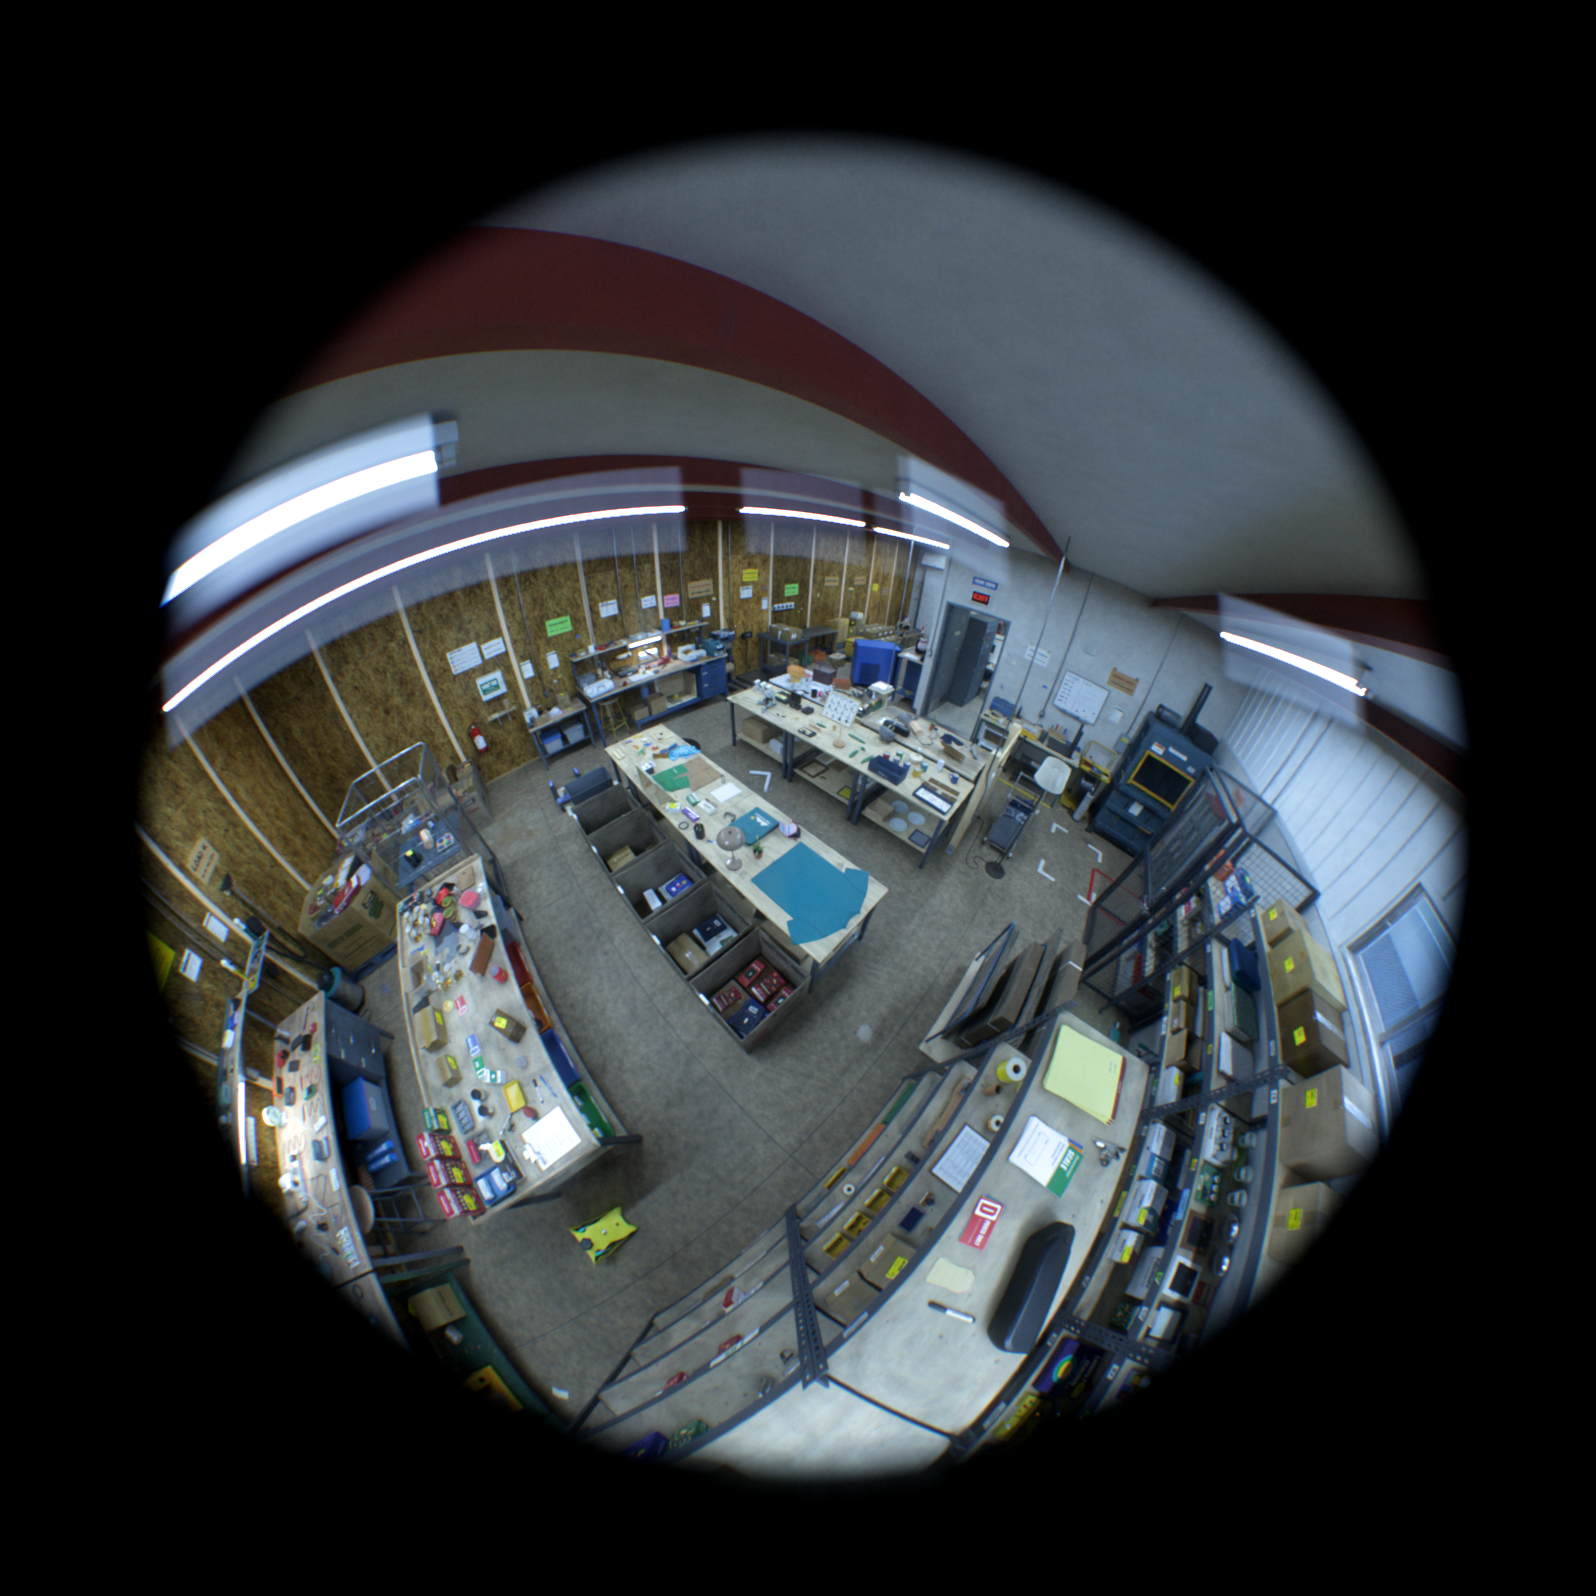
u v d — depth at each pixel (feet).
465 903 5.885
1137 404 0.662
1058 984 5.498
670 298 0.458
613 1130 4.750
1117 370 0.514
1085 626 11.474
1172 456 0.900
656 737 12.152
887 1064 6.977
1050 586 11.707
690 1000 7.906
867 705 13.785
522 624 11.362
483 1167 2.469
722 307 0.579
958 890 10.962
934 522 8.802
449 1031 3.939
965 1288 0.986
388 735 8.471
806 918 7.261
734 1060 6.908
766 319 0.703
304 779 5.581
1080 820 14.053
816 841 8.941
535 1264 2.314
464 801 10.185
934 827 12.267
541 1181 2.616
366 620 5.953
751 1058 6.982
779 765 15.485
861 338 0.932
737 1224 4.093
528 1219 3.075
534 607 11.384
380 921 6.133
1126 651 10.613
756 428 2.603
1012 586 12.926
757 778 14.710
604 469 2.979
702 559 16.168
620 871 8.732
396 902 6.961
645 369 1.154
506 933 6.924
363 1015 4.776
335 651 5.344
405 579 6.198
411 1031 3.561
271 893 3.126
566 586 11.964
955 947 9.395
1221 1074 2.427
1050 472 2.276
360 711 7.081
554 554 10.736
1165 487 1.326
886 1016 7.902
